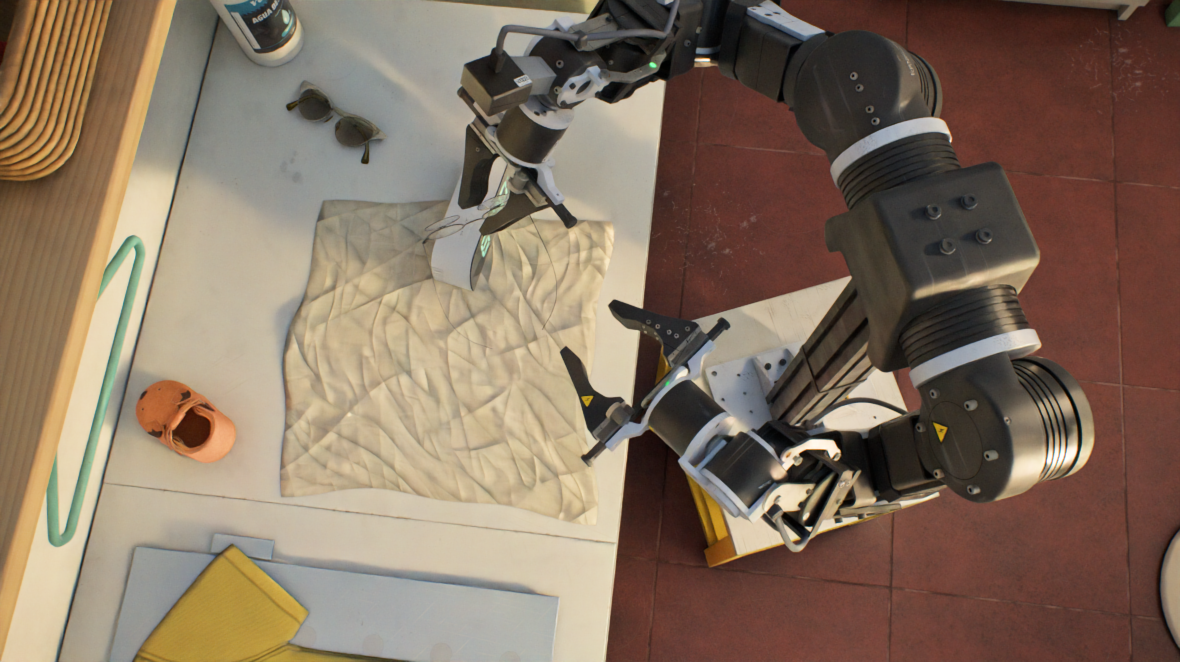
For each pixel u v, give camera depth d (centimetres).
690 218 209.0
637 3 88.3
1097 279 202.7
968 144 212.0
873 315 83.6
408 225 119.7
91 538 110.3
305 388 114.3
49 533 95.0
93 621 107.7
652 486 193.5
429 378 114.3
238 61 126.8
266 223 120.4
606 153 121.7
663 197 210.6
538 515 109.6
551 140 88.0
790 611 186.1
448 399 113.5
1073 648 182.8
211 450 108.6
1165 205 206.8
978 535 189.1
